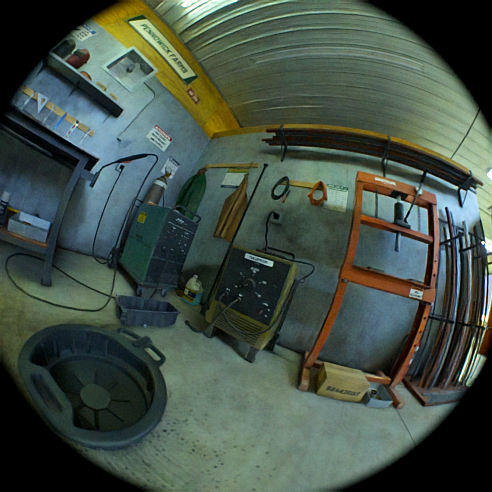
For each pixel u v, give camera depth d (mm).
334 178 1325
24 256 390
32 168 455
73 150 455
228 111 2479
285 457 152
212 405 381
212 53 1250
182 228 1259
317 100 1699
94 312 580
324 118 1977
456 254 514
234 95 2101
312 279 1193
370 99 1188
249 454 170
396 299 824
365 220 862
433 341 489
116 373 327
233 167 1913
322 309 1088
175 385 426
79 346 289
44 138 258
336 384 509
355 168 1248
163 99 1395
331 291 1099
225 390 493
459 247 540
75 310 478
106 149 1116
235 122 2761
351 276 805
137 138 1379
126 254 1243
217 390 480
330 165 1375
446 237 631
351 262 838
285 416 369
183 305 1347
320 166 1420
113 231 1483
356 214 892
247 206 1539
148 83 1102
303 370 719
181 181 2188
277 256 967
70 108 539
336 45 664
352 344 885
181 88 1507
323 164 1411
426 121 799
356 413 322
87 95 613
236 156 1961
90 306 599
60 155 593
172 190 2099
